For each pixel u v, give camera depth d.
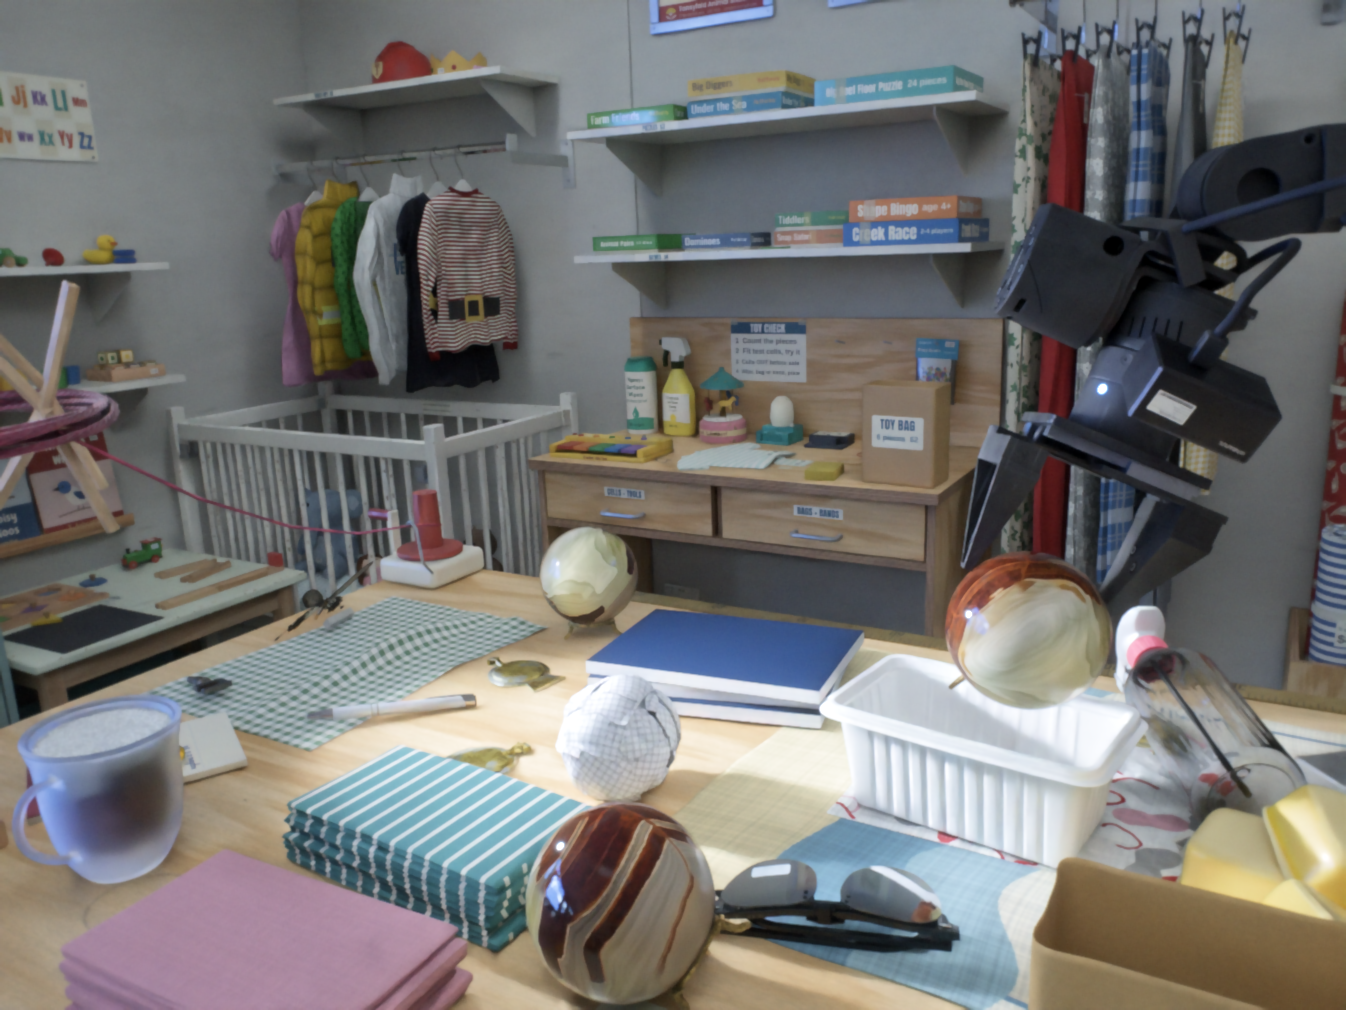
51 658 2.178
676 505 2.368
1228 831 0.621
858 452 2.460
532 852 0.613
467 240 2.809
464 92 2.933
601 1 2.726
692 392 2.732
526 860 0.606
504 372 3.159
